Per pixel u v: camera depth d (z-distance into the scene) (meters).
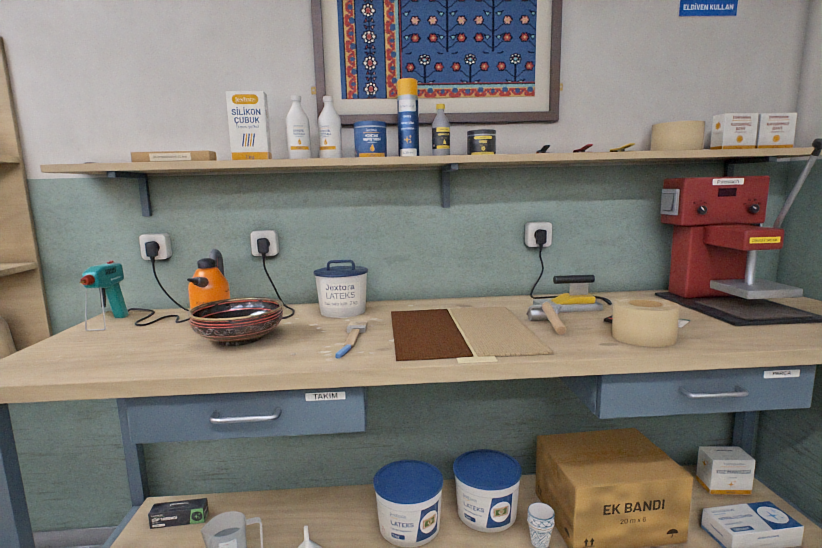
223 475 1.803
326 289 1.486
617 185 1.691
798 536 1.418
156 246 1.580
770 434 1.843
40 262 1.618
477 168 1.650
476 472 1.547
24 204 1.566
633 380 1.152
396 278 1.704
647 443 1.593
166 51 1.524
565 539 1.460
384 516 1.466
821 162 1.591
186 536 1.532
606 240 1.725
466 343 1.202
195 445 1.774
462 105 1.601
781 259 1.764
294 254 1.667
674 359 1.107
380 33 1.542
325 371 1.062
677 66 1.628
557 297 1.571
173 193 1.605
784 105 1.674
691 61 1.628
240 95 1.440
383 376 1.071
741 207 1.526
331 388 1.109
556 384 1.816
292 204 1.635
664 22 1.599
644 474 1.425
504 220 1.689
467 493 1.509
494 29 1.561
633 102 1.641
